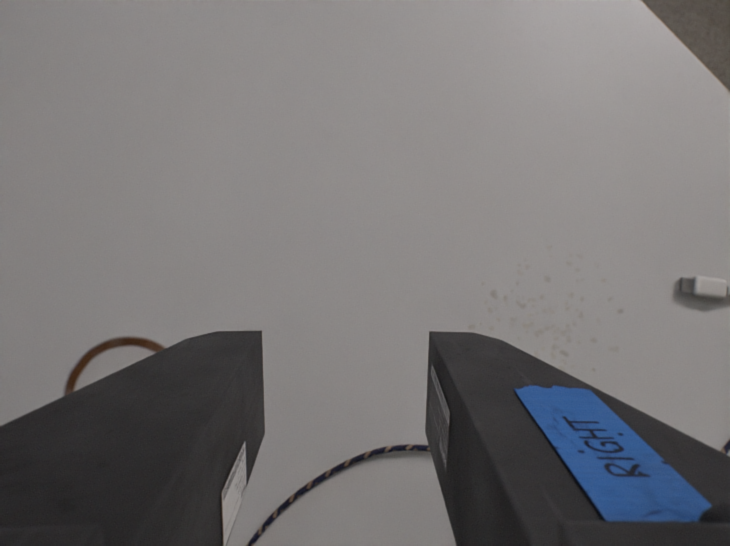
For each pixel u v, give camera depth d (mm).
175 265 272
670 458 63
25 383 264
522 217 280
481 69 287
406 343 272
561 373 90
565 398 79
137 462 60
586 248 279
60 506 52
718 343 277
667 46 291
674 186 284
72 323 267
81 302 268
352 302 273
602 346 275
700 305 278
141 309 269
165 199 275
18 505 53
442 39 288
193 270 272
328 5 287
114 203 274
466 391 82
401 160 281
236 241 274
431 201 279
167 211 274
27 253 270
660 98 288
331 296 273
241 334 109
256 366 105
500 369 91
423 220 278
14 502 53
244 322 270
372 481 265
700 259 281
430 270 276
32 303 268
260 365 110
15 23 281
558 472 60
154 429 68
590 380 273
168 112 279
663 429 71
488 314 274
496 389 83
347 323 272
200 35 283
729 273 280
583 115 286
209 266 272
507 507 55
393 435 267
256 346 105
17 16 281
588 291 277
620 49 290
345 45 285
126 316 269
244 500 262
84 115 277
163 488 55
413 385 270
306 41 285
